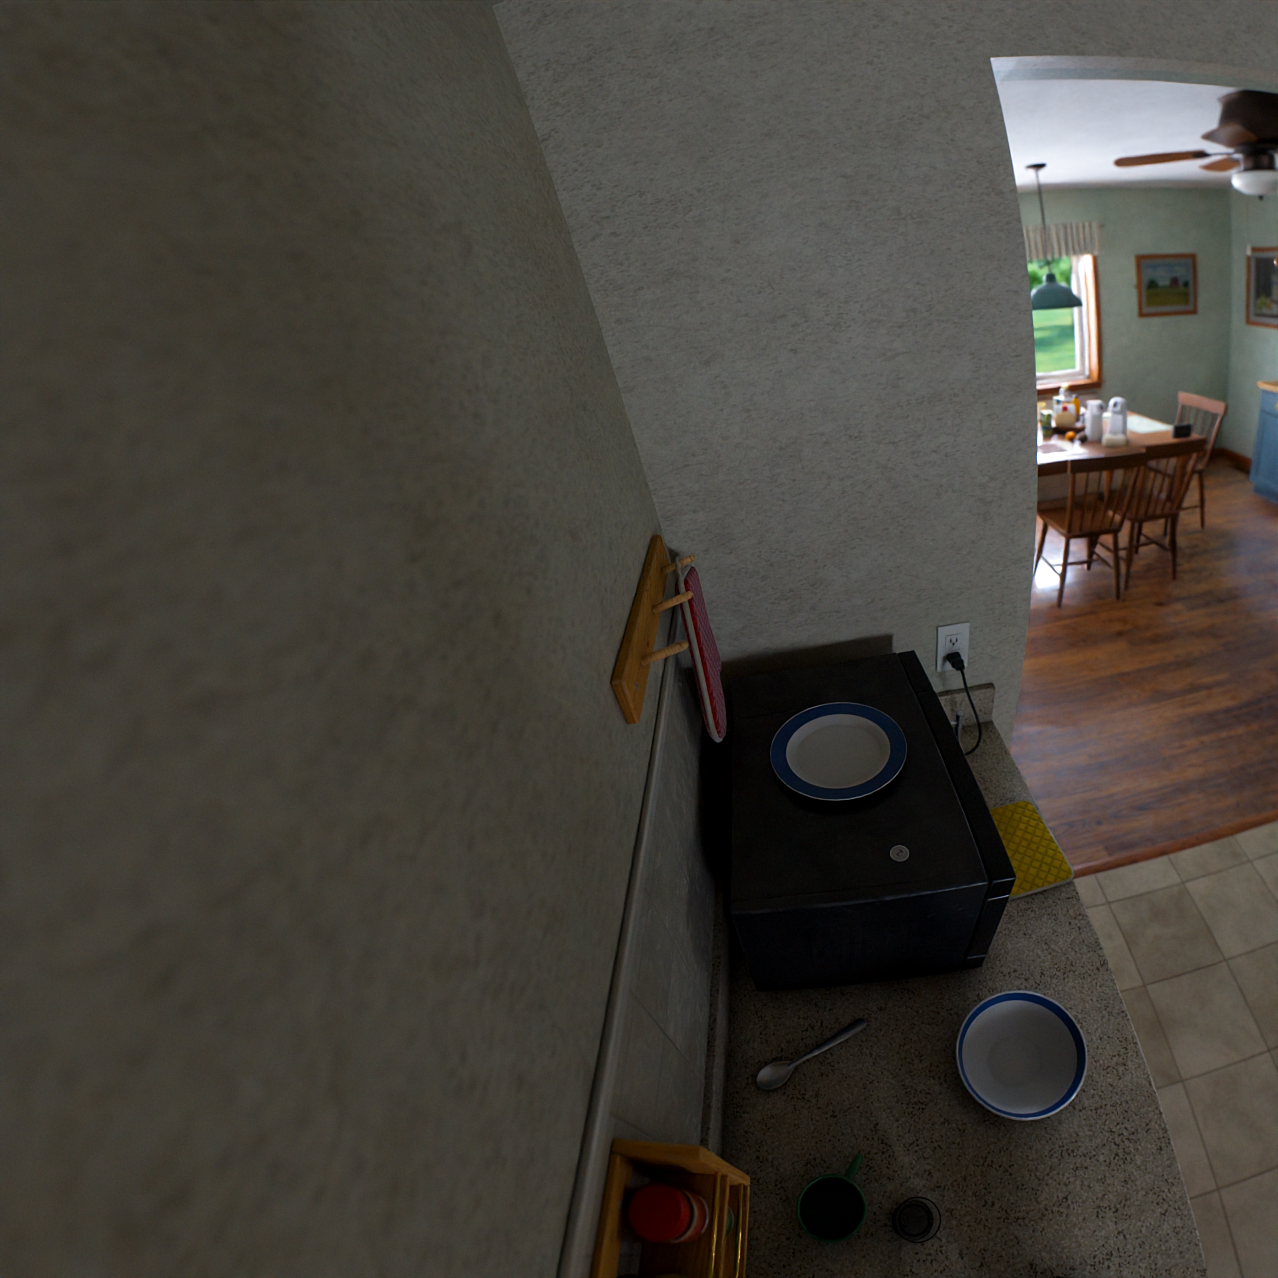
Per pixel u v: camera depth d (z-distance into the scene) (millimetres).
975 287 657
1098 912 1308
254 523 175
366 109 246
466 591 316
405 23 289
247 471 173
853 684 912
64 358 103
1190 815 1393
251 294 174
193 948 121
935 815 641
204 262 150
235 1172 103
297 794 176
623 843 498
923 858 596
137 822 116
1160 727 1737
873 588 968
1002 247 613
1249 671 1714
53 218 91
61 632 104
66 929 89
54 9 64
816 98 548
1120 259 2859
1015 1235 358
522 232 506
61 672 103
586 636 502
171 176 129
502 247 445
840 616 1011
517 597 380
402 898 215
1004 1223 375
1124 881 1343
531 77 574
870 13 458
